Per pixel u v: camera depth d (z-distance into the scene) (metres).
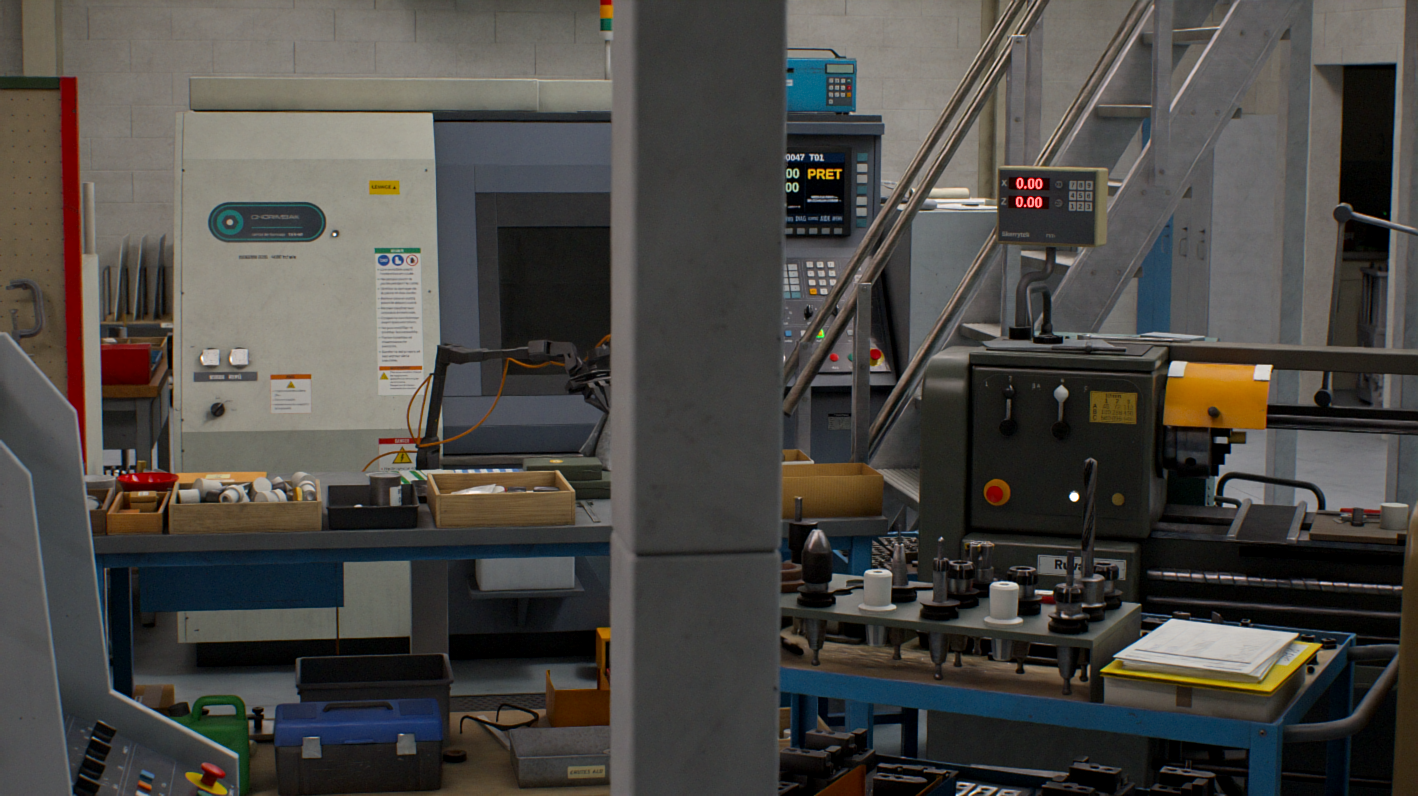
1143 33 7.338
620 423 1.837
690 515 1.798
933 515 5.406
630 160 1.761
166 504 5.404
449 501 5.388
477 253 7.668
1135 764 5.332
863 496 5.582
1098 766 4.123
